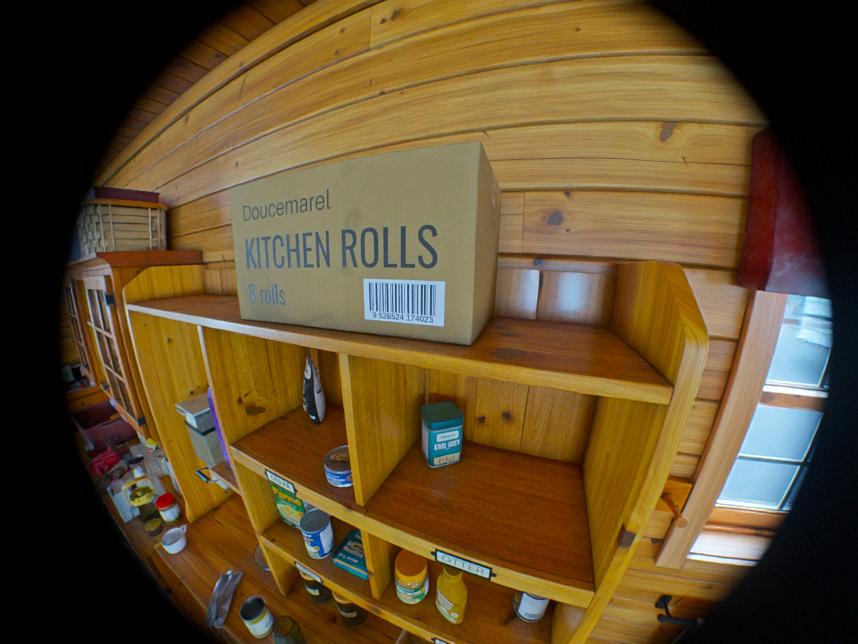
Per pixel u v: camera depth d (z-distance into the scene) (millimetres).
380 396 464
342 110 590
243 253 427
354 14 520
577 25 382
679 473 489
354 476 427
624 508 279
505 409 589
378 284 354
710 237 392
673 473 494
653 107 378
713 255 396
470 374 290
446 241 314
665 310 254
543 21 400
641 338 314
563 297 496
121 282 698
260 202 393
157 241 888
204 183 854
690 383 211
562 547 366
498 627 465
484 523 415
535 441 579
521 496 472
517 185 495
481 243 332
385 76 533
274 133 682
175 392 866
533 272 506
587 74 402
